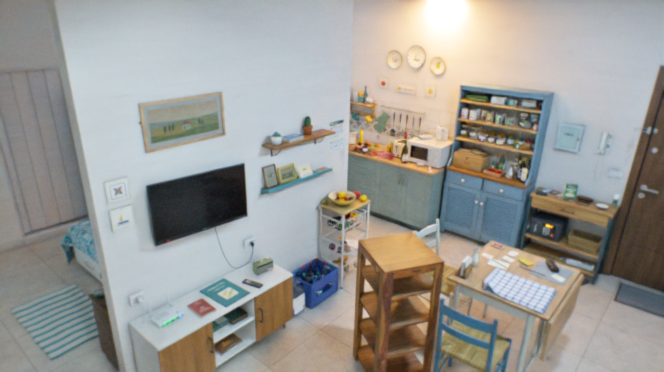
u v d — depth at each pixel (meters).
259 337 3.595
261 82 3.457
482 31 5.013
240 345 3.526
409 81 5.791
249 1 3.187
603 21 4.252
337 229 4.364
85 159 2.618
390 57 5.870
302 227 4.291
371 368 3.384
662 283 4.515
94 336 3.761
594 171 4.646
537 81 4.775
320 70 3.919
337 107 4.224
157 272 3.189
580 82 4.513
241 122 3.410
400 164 5.512
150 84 2.796
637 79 4.199
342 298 4.341
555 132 4.793
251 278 3.633
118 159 2.765
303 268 4.292
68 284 4.472
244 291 3.446
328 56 3.951
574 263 4.780
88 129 2.587
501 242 5.156
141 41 2.686
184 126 3.042
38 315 4.011
